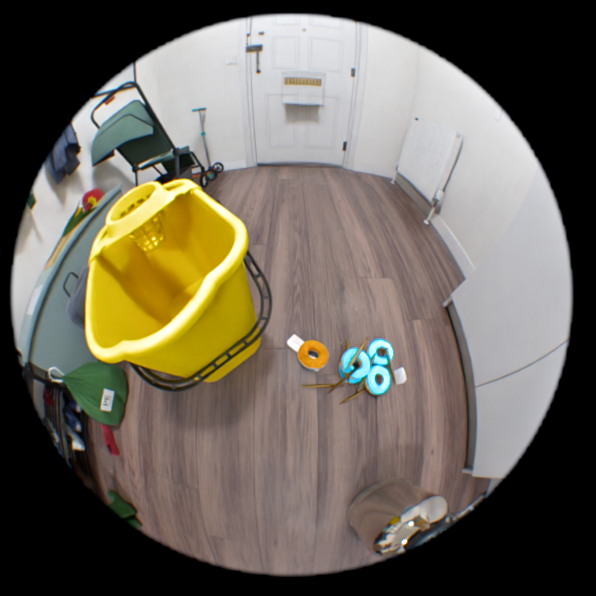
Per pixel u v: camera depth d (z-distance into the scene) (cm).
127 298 34.4
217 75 59.0
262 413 47.2
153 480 26.4
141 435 36.5
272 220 94.9
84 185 40.1
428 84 37.9
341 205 105.7
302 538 18.9
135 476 24.3
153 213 29.0
